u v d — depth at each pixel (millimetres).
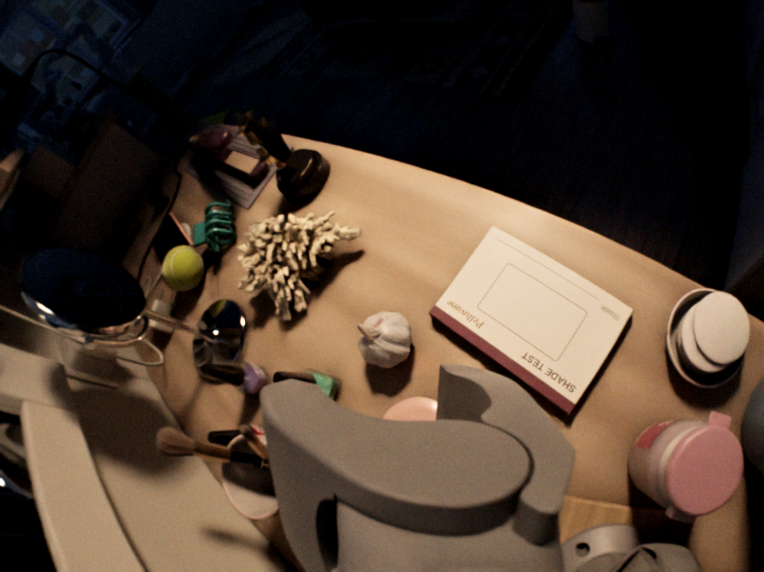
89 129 641
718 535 170
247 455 281
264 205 506
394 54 1735
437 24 1642
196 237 491
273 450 121
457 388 162
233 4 3104
